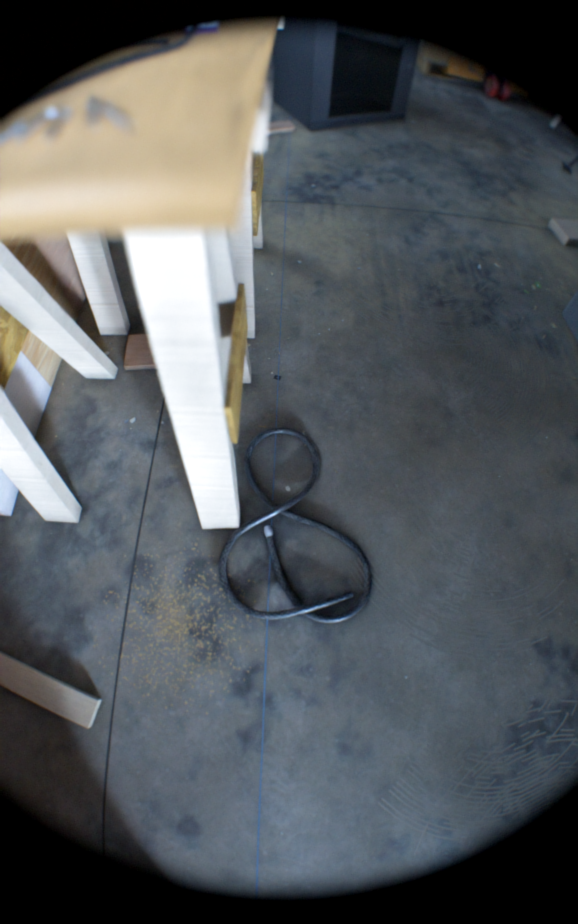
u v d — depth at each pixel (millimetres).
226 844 646
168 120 224
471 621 840
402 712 761
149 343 1130
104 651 796
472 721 752
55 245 1027
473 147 1787
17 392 924
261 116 313
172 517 928
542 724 744
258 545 904
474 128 1907
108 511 930
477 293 1287
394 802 686
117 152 205
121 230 227
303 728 746
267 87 337
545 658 804
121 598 845
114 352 1136
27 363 957
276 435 1030
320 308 1229
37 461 741
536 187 1648
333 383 1106
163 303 461
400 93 1738
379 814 676
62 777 683
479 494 972
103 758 706
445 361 1151
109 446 1004
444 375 1129
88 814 654
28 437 708
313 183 1547
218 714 753
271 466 991
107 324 1137
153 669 786
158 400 1067
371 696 774
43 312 741
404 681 787
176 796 683
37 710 737
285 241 1369
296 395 1085
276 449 1012
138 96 246
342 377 1115
